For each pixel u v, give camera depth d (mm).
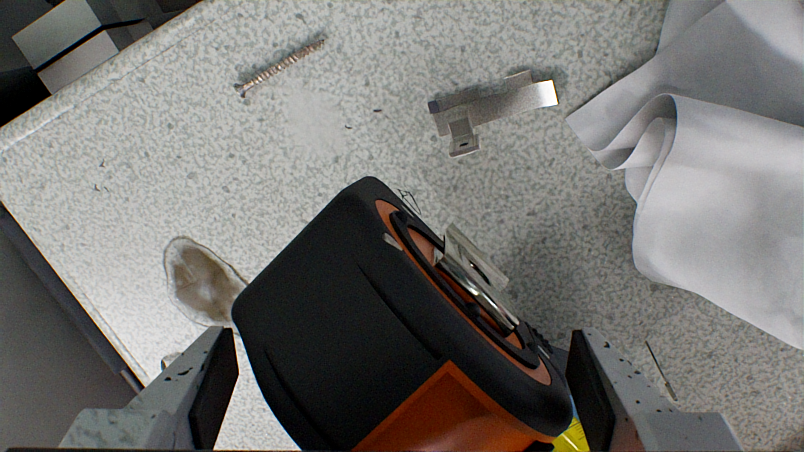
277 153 315
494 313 140
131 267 348
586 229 315
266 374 129
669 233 273
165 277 349
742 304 245
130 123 316
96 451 89
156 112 313
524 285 330
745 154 227
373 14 286
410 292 120
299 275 136
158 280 350
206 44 298
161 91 308
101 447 100
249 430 385
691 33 257
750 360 335
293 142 312
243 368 367
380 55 292
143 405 115
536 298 333
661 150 236
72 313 549
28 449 89
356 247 130
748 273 239
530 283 330
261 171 320
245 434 386
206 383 128
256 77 296
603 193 308
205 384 127
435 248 162
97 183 331
